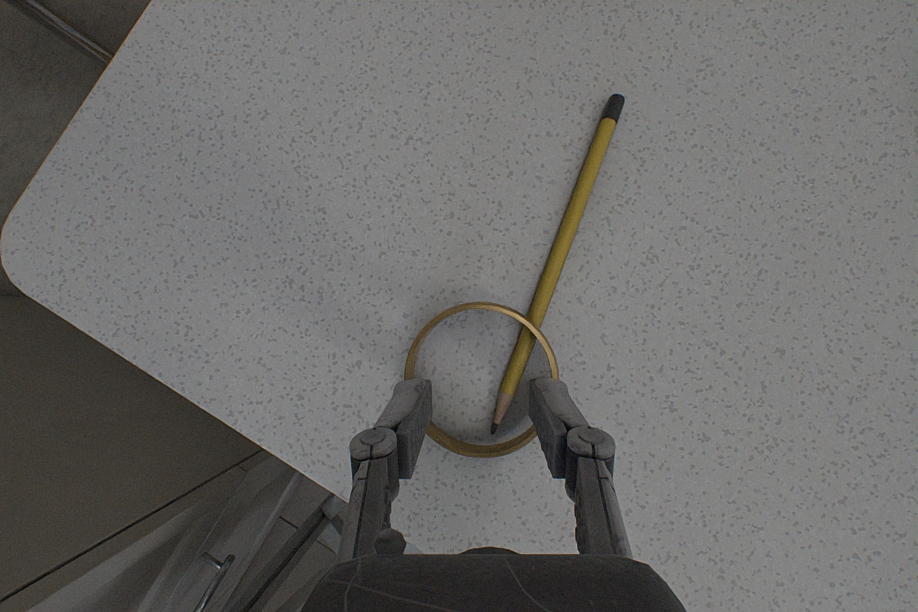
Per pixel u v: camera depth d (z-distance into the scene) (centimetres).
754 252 14.8
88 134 15.9
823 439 14.3
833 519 14.1
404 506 14.5
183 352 15.2
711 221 14.9
